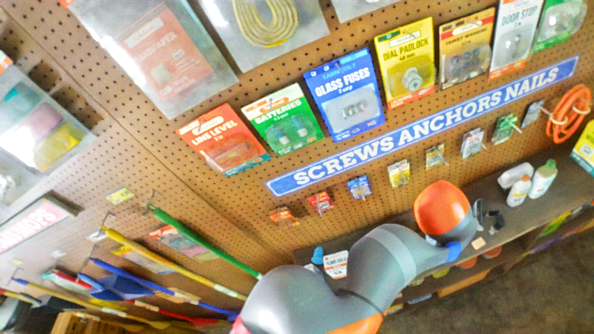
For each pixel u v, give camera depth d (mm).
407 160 781
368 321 379
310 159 715
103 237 851
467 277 1053
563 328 1015
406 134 697
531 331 1084
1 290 1012
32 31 356
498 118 707
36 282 1106
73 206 709
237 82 523
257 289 450
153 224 831
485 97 637
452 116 672
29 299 1038
